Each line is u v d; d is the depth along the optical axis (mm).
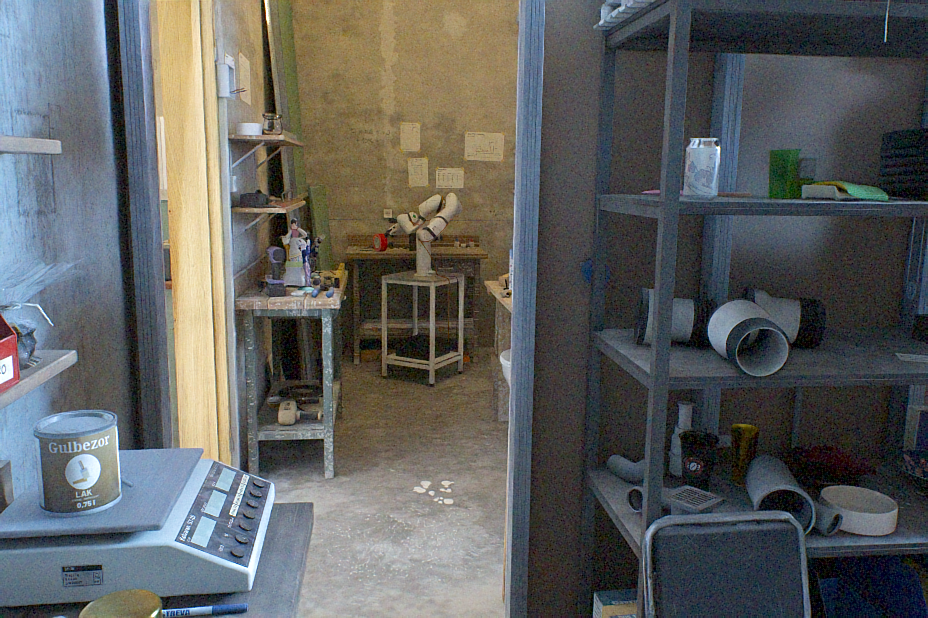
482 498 3290
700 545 1579
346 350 5974
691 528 1593
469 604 2481
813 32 1794
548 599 2253
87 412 1077
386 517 3096
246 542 1073
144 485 1112
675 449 2035
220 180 3098
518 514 2115
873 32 1786
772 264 2156
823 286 2185
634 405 2181
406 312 6036
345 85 5696
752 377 1568
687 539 1577
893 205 1553
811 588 1806
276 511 1287
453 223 5960
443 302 6056
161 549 990
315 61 5644
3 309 923
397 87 5741
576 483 2201
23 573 971
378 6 5629
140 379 1936
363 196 5847
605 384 2160
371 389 4913
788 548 1607
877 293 2207
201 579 1005
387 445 3911
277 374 4238
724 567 1582
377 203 5868
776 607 1590
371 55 5681
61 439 989
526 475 2099
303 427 3491
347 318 5991
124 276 1918
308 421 3576
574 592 2258
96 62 1737
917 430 2058
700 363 1676
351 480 3461
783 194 1760
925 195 1754
